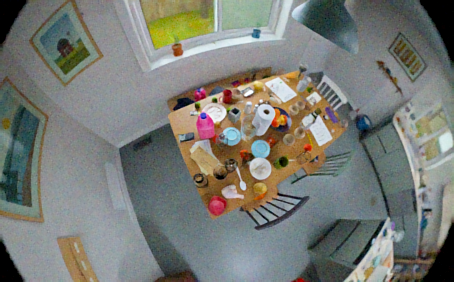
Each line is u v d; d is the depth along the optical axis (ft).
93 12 1.148
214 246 4.393
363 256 1.651
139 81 3.701
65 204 1.652
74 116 2.919
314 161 4.214
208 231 4.628
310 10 0.932
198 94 4.385
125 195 4.706
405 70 2.087
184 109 3.712
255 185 2.812
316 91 4.219
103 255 1.952
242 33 4.249
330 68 7.703
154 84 4.146
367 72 4.944
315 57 6.701
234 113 3.548
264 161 3.039
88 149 3.449
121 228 3.419
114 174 4.620
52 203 1.239
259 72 5.776
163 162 5.613
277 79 4.294
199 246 4.371
